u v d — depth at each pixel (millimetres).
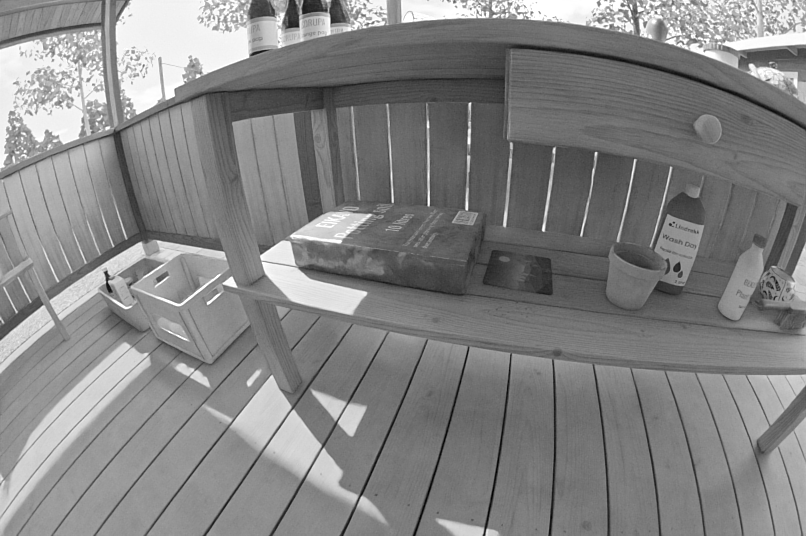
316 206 1096
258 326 719
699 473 475
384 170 985
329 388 874
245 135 1075
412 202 1012
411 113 864
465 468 642
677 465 522
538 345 468
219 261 1058
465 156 882
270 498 557
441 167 922
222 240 605
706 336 427
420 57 396
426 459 671
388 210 797
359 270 640
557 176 821
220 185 529
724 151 237
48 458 418
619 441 638
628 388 787
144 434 638
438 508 556
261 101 585
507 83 320
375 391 866
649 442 611
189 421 715
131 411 698
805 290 1035
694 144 253
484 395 837
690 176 662
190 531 433
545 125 313
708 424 591
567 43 254
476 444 699
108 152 1314
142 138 1285
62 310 1146
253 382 877
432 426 756
